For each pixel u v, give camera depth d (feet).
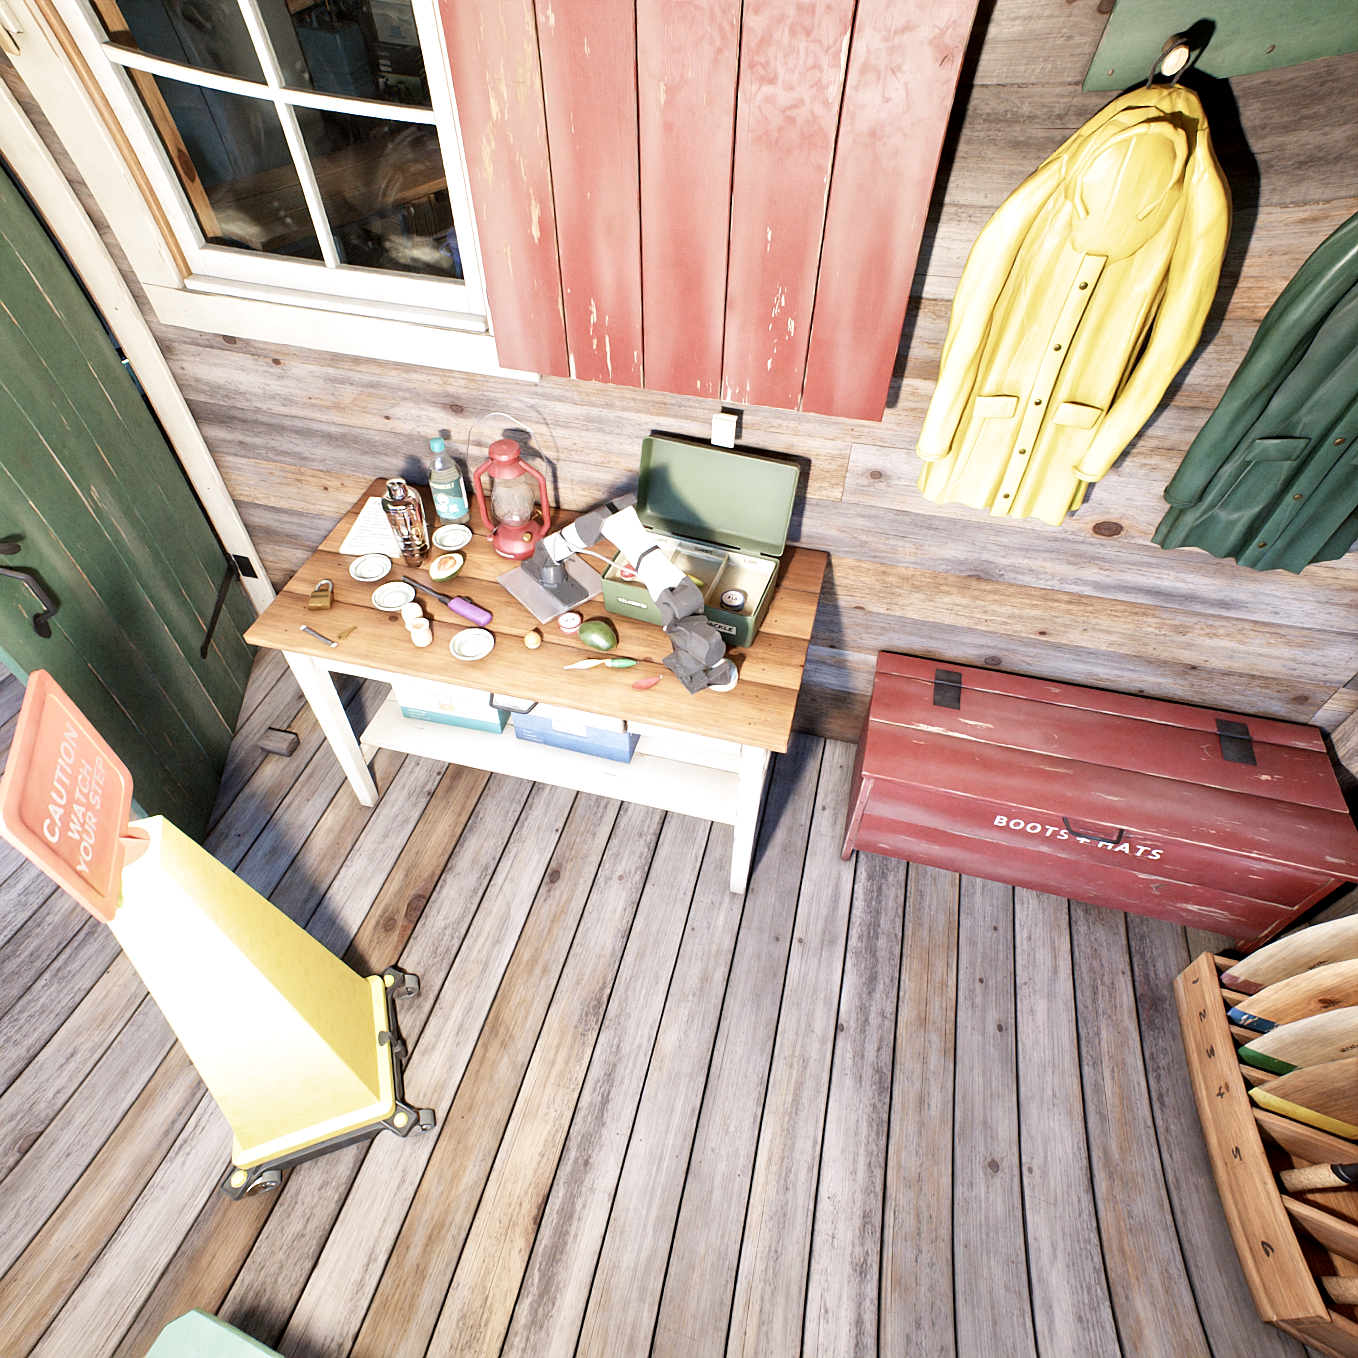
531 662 6.228
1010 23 4.521
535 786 8.430
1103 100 4.646
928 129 4.502
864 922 7.456
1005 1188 6.145
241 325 6.946
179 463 12.167
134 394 7.582
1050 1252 5.926
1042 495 5.893
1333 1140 5.953
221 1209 6.126
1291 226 4.861
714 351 5.668
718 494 6.585
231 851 7.985
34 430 6.212
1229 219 4.579
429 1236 5.973
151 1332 5.778
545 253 5.523
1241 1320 5.817
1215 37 4.391
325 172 10.569
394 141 11.328
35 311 6.459
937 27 4.239
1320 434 5.114
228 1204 6.142
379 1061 6.242
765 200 4.939
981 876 7.454
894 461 6.371
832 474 6.574
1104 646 7.077
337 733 7.406
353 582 6.826
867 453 6.382
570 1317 5.683
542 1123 6.417
